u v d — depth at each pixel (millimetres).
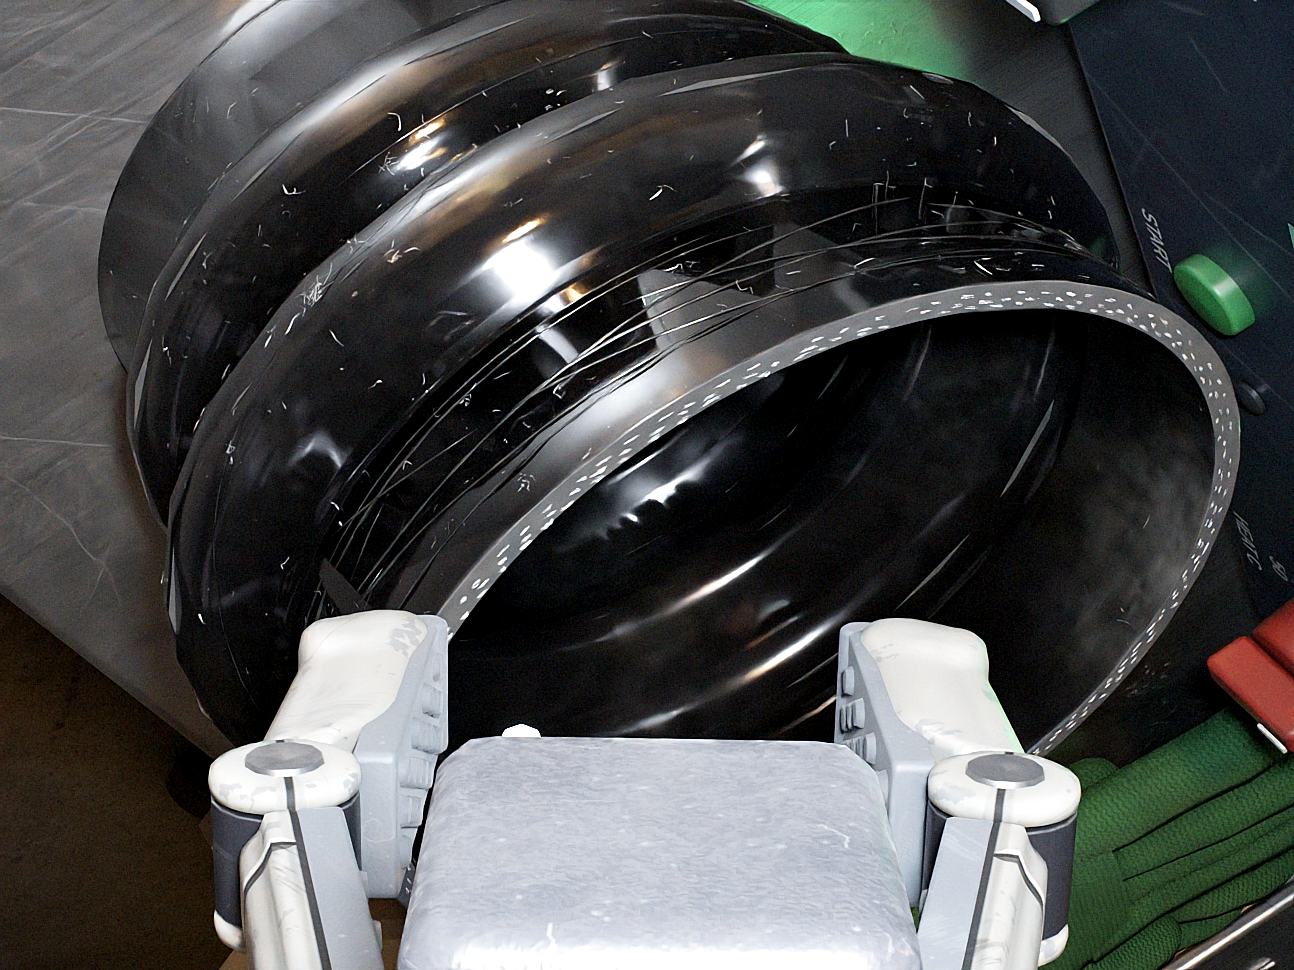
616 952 103
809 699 361
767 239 259
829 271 254
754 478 378
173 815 1901
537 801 116
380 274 261
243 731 297
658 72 295
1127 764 602
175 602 286
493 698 349
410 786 205
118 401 354
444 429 257
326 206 287
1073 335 335
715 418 381
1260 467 444
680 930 104
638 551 379
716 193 263
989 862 175
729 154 264
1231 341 404
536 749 123
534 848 111
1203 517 312
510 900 106
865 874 109
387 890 198
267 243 288
